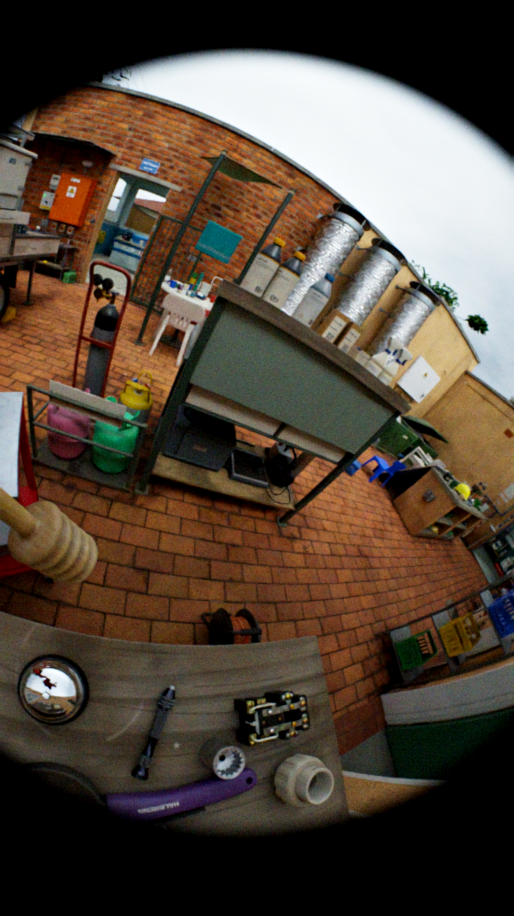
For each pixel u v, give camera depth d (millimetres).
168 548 1188
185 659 252
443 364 4745
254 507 1731
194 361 864
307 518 1936
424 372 4776
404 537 2575
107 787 90
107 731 142
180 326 2425
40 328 1886
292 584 1390
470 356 4577
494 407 4041
